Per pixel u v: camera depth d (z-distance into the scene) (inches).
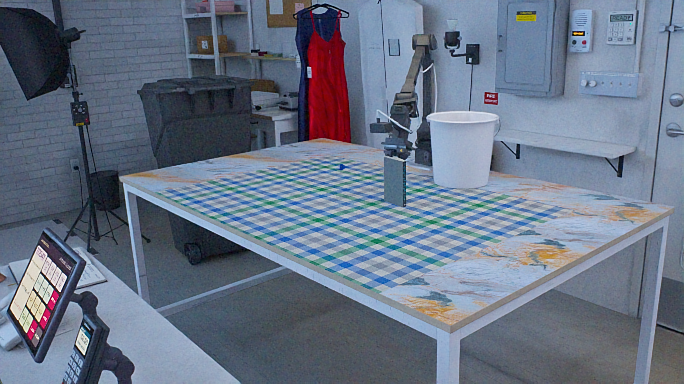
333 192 91.82
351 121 182.08
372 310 130.62
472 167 90.13
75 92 154.65
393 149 84.36
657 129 112.01
